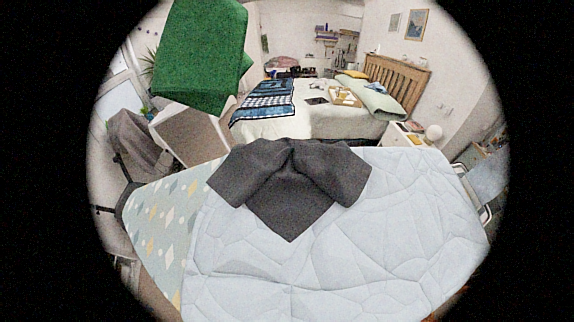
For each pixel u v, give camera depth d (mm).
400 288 101
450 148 714
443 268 96
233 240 161
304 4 1803
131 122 509
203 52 95
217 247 151
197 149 912
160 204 187
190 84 110
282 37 2519
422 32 531
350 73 1551
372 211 189
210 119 844
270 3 1740
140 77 687
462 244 108
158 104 1093
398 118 1108
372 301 98
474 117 416
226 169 250
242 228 175
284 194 211
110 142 395
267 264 142
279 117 1103
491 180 108
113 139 405
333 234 169
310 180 216
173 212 180
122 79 485
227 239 161
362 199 205
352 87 1402
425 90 790
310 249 157
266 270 136
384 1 720
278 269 138
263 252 153
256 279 127
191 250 140
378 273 123
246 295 110
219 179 233
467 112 427
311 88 1505
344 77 1673
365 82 1497
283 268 139
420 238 144
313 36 2510
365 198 206
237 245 157
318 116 1117
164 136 651
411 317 61
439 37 402
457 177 218
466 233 118
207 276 119
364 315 87
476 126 470
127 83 585
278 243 162
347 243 159
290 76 3180
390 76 1185
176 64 85
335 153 224
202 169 255
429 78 701
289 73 2861
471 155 601
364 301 101
